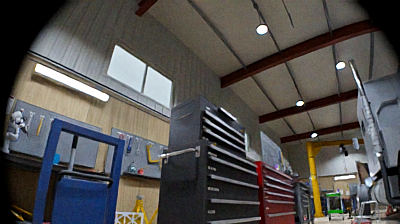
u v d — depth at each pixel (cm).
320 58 598.7
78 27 297.3
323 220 587.1
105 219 107.6
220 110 174.8
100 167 299.7
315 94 805.2
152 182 380.4
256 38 538.3
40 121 228.7
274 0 419.4
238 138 196.0
